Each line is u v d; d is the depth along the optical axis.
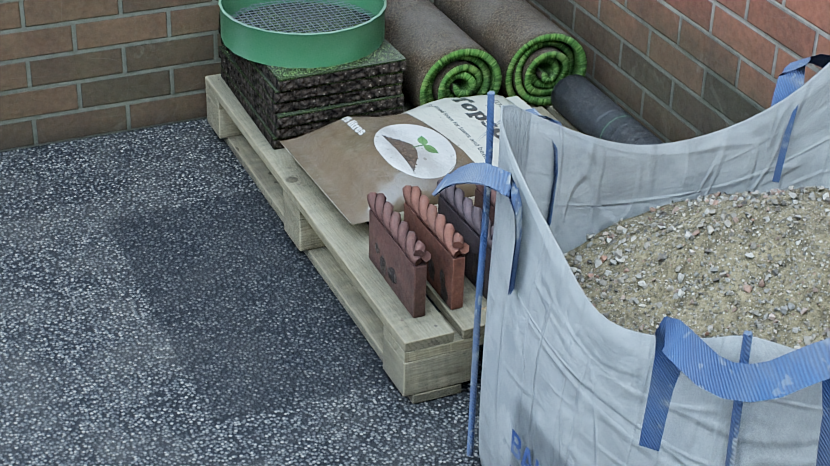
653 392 2.105
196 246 3.424
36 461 2.793
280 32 3.421
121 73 3.791
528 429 2.480
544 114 3.689
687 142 2.686
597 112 3.521
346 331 3.164
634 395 2.176
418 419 2.926
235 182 3.670
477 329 2.675
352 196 3.220
